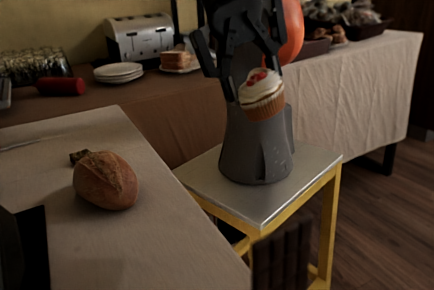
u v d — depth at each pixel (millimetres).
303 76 1524
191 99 1300
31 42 1659
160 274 492
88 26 1750
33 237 580
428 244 1622
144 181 716
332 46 1649
